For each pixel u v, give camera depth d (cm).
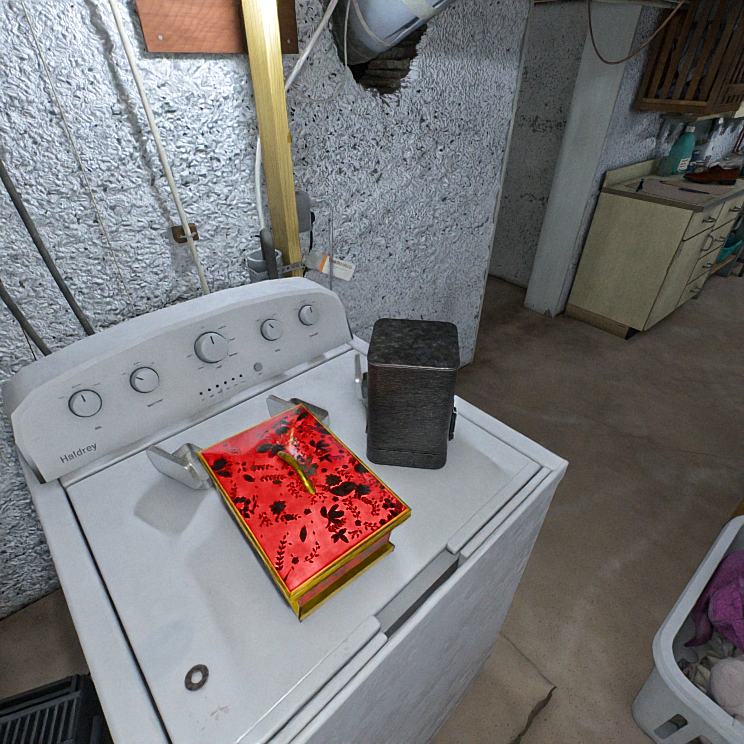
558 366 268.7
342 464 58.4
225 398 86.1
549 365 269.5
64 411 69.6
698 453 209.7
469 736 116.2
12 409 66.4
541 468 73.4
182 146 115.5
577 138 259.0
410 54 151.3
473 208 204.6
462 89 166.7
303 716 44.7
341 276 135.9
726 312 327.3
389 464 72.0
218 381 84.9
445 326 69.0
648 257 264.8
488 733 116.7
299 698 45.9
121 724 44.1
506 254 360.6
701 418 230.2
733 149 392.5
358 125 145.5
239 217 134.3
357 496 53.8
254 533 50.4
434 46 150.9
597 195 276.5
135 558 58.7
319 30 108.1
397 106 152.2
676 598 153.1
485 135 186.7
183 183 120.7
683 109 233.6
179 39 102.8
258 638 50.7
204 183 123.4
